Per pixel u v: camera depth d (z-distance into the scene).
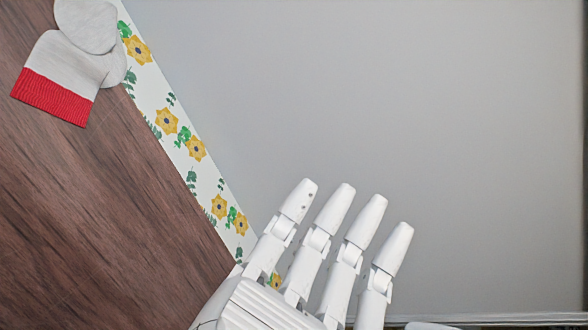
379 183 0.503
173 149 0.485
